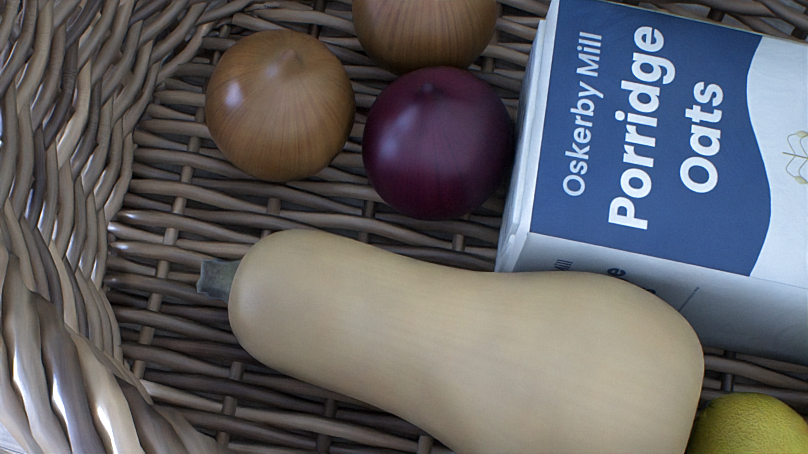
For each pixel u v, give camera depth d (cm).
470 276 48.3
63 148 51.1
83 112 51.5
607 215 47.5
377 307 47.9
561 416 44.2
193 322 55.6
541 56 51.0
